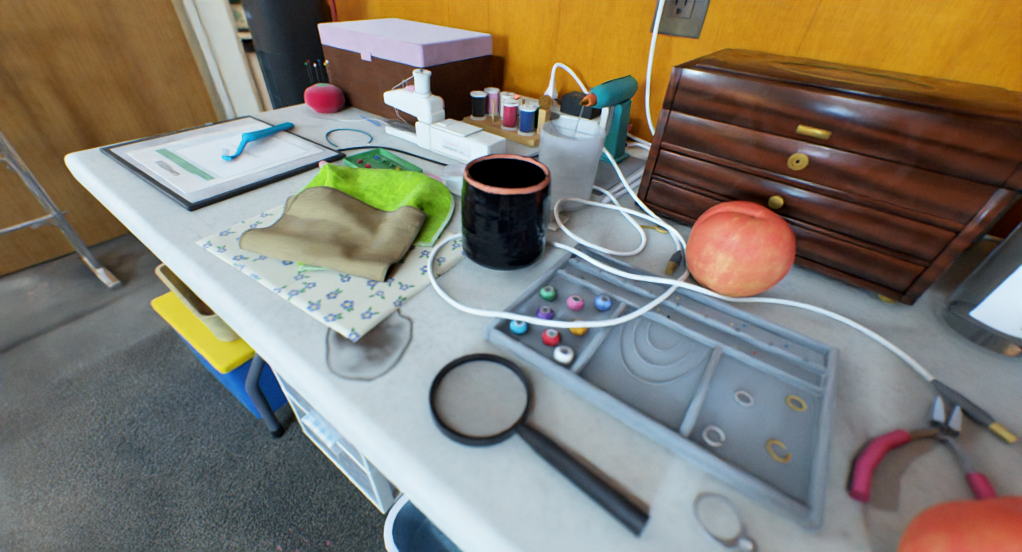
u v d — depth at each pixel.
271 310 0.316
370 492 0.891
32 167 1.347
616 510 0.203
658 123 0.407
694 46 0.562
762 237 0.308
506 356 0.291
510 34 0.722
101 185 0.463
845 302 0.358
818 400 0.268
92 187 0.474
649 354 0.293
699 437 0.243
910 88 0.333
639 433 0.248
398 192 0.444
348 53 0.665
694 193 0.418
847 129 0.318
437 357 0.287
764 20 0.505
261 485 0.907
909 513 0.218
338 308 0.320
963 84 0.357
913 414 0.269
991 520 0.154
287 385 0.888
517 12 0.695
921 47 0.437
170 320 0.962
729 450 0.237
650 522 0.209
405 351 0.290
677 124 0.396
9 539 0.804
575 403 0.263
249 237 0.368
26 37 1.228
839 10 0.461
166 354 1.179
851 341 0.320
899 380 0.291
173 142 0.547
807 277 0.385
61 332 1.225
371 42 0.621
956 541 0.156
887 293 0.351
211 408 1.050
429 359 0.286
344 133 0.626
